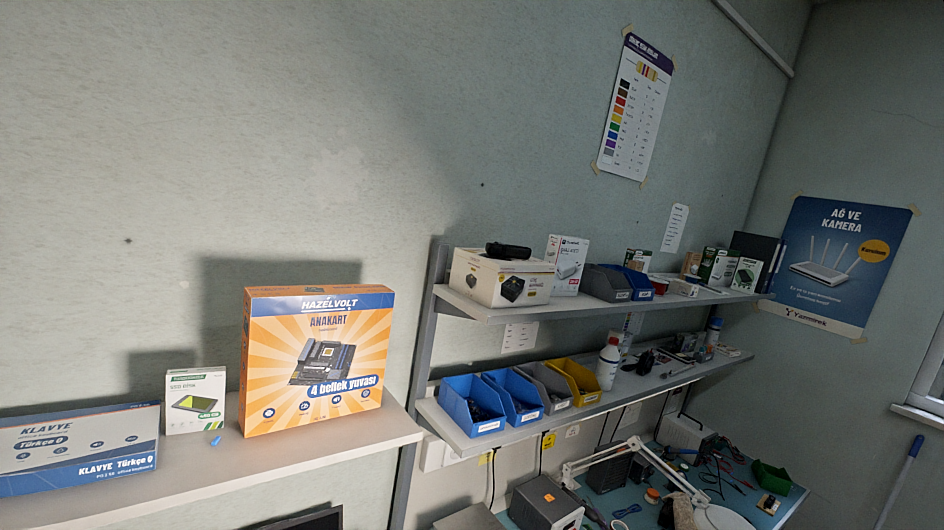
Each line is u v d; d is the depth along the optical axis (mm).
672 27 1336
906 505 1624
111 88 605
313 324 727
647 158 1447
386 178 901
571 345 1494
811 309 1896
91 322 667
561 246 1045
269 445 699
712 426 2245
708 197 1808
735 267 1845
